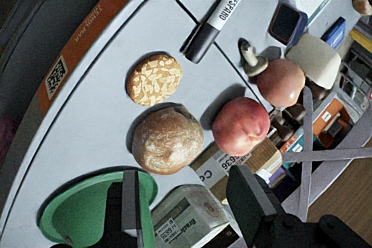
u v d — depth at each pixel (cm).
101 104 24.8
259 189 9.8
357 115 494.5
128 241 7.0
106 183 33.9
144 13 20.1
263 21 30.2
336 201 59.1
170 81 26.1
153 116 29.4
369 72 356.9
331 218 7.8
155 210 54.9
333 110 198.0
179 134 29.2
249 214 9.5
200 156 48.1
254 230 9.0
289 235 7.4
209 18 24.1
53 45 47.8
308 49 36.8
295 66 34.6
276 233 7.5
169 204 53.0
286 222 7.8
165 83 26.0
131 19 19.8
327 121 199.5
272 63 35.3
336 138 232.8
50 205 30.4
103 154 30.7
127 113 28.2
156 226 54.0
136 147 30.8
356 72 344.0
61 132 23.8
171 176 47.3
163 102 30.7
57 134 23.6
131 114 28.7
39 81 51.6
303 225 7.8
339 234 7.1
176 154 29.5
